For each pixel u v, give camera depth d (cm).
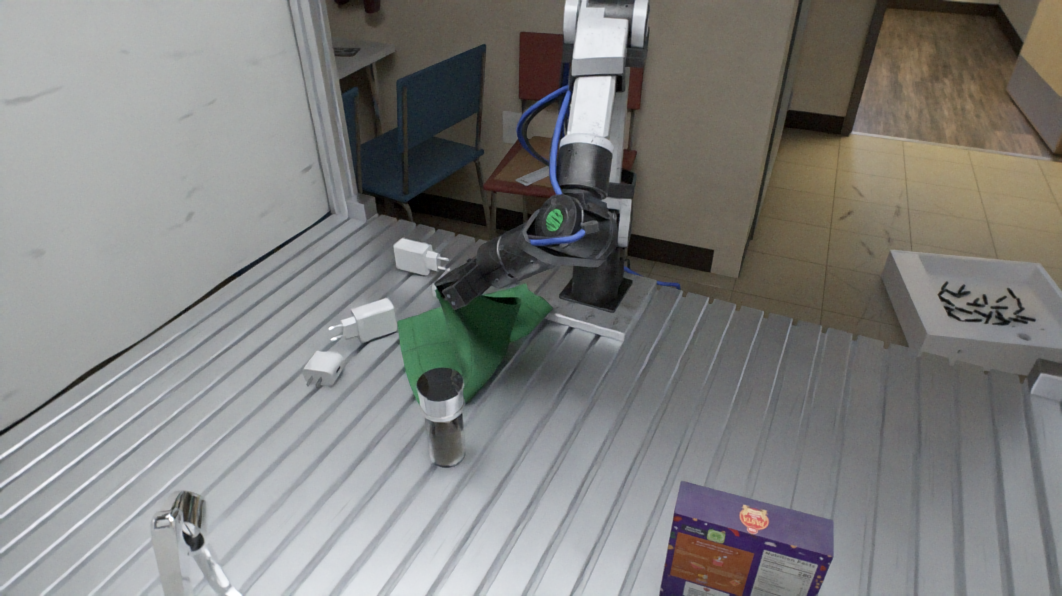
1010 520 73.0
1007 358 207.0
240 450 81.0
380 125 256.8
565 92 78.6
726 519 57.8
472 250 117.8
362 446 81.5
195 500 54.7
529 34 224.3
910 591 67.6
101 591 67.1
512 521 72.9
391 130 248.9
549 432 83.3
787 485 78.2
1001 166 332.2
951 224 285.6
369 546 70.7
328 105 115.0
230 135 104.1
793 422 84.7
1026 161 337.0
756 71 211.3
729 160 229.8
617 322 98.7
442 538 71.2
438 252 117.2
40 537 71.3
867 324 230.0
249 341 97.6
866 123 377.9
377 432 83.3
